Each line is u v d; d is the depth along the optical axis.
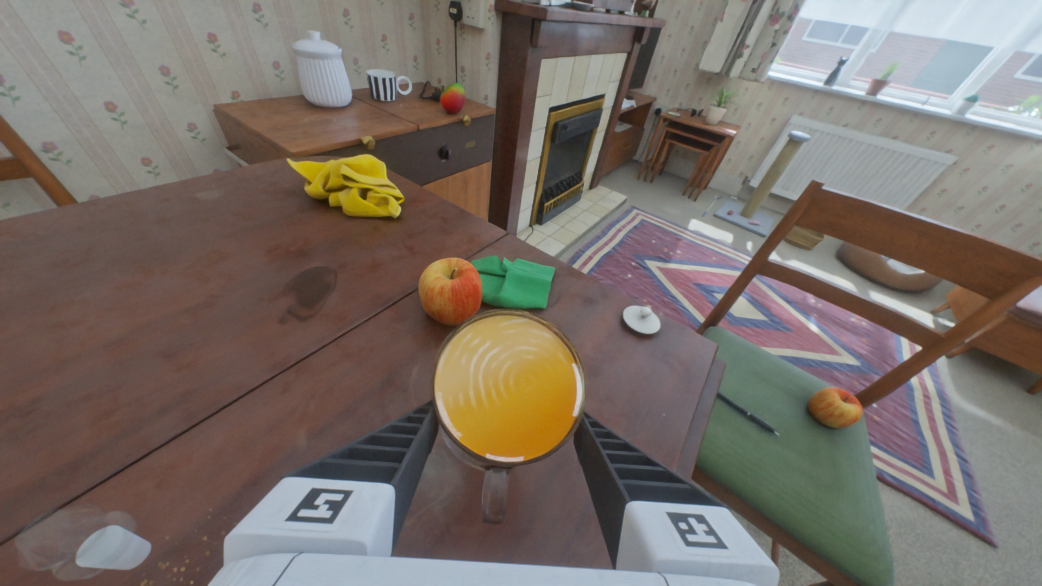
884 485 1.098
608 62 1.705
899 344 1.622
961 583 0.921
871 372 1.461
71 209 0.477
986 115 1.922
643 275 1.770
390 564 0.081
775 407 0.709
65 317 0.349
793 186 2.433
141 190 0.531
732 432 0.650
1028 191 1.894
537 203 1.817
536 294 0.450
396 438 0.143
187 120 0.913
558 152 1.748
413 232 0.539
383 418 0.313
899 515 1.034
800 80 2.179
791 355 1.474
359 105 1.031
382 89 1.064
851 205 0.664
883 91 2.101
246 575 0.076
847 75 2.156
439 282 0.362
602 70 1.695
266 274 0.430
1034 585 0.941
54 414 0.281
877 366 1.493
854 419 0.642
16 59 0.677
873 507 0.582
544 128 1.527
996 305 0.592
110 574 0.217
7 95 0.688
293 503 0.100
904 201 2.143
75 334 0.337
